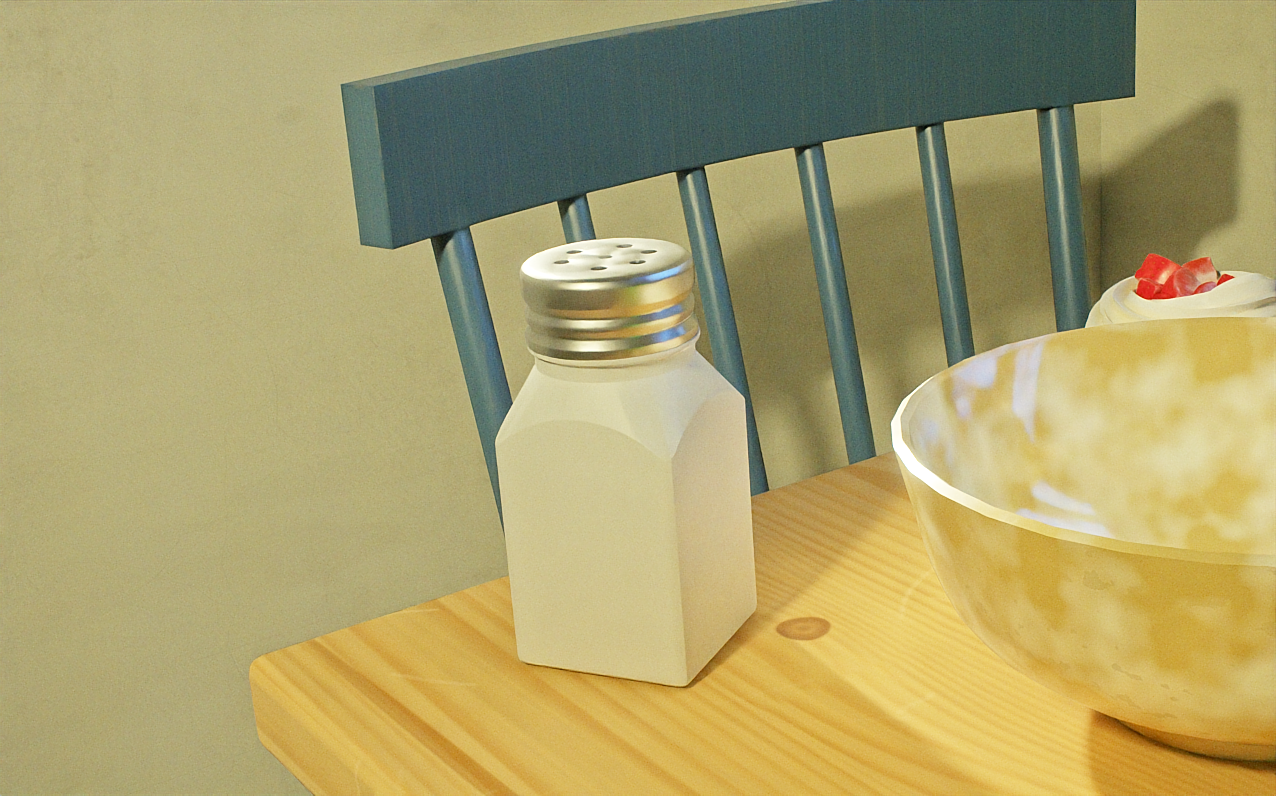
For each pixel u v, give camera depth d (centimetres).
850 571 47.7
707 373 42.4
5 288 79.5
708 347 100.9
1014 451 43.8
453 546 94.9
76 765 86.3
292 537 89.7
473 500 94.9
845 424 82.3
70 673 85.1
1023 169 110.7
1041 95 84.0
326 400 89.0
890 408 109.3
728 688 42.1
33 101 78.4
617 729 40.7
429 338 91.3
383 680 43.9
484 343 70.8
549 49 71.7
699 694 41.9
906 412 40.2
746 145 78.8
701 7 95.6
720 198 99.0
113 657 86.1
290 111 84.7
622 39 73.9
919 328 109.1
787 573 47.9
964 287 84.1
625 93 74.6
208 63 82.1
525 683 43.1
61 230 80.2
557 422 41.2
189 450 85.8
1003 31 82.5
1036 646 35.5
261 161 84.5
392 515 92.5
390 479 92.0
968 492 42.5
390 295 89.6
